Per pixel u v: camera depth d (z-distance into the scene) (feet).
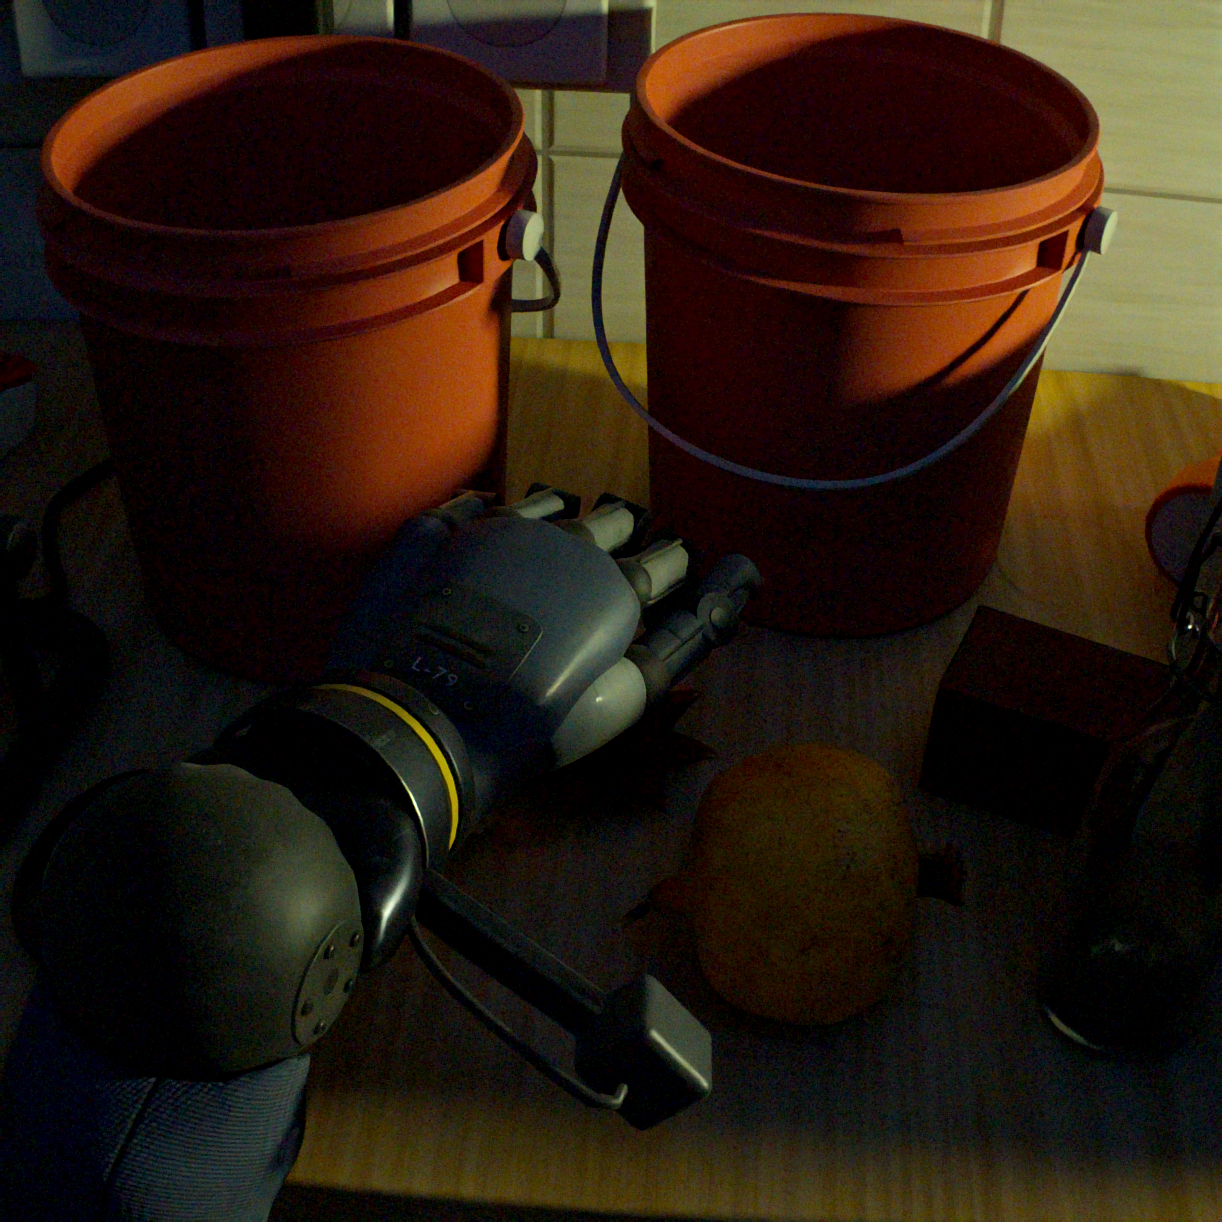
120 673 2.154
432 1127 1.654
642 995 1.252
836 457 2.037
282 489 1.926
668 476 2.233
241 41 2.320
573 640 1.572
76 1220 1.139
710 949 1.654
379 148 2.190
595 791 1.978
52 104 2.582
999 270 1.897
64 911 1.151
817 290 1.874
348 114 2.170
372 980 1.795
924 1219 1.582
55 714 2.024
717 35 2.167
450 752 1.418
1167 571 2.322
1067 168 1.870
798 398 1.994
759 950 1.611
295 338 1.772
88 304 1.826
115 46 2.330
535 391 2.676
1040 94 2.122
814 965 1.602
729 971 1.643
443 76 2.094
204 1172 1.158
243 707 2.113
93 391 2.659
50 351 2.752
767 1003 1.652
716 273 1.949
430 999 1.778
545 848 1.949
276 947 1.150
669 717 2.027
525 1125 1.660
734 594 1.770
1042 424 2.645
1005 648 1.978
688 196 1.912
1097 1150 1.641
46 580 2.294
